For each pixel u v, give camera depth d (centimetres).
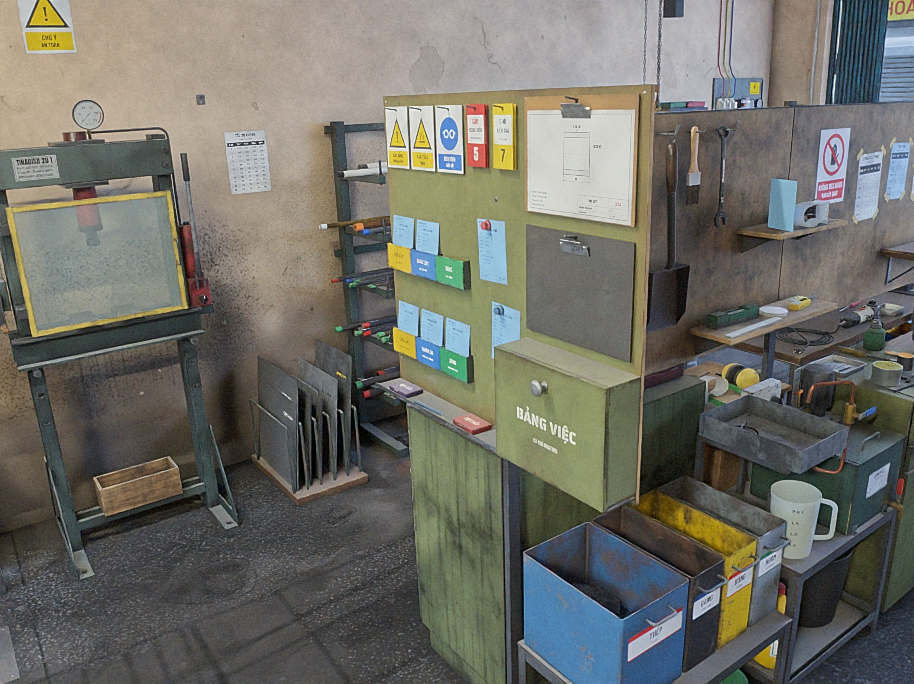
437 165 189.3
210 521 344.5
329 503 357.0
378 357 438.7
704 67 546.9
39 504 346.2
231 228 370.4
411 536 327.5
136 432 365.7
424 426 228.7
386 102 204.0
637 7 494.6
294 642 264.4
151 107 335.8
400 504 353.9
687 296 221.4
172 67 337.0
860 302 340.5
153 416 368.9
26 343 291.1
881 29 525.6
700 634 195.3
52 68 309.3
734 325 226.9
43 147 288.6
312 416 369.4
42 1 301.3
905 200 290.0
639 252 142.3
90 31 314.3
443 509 229.9
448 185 188.5
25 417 334.3
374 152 406.7
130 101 330.1
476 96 172.1
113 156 290.7
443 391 211.2
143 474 343.4
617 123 139.0
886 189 278.6
